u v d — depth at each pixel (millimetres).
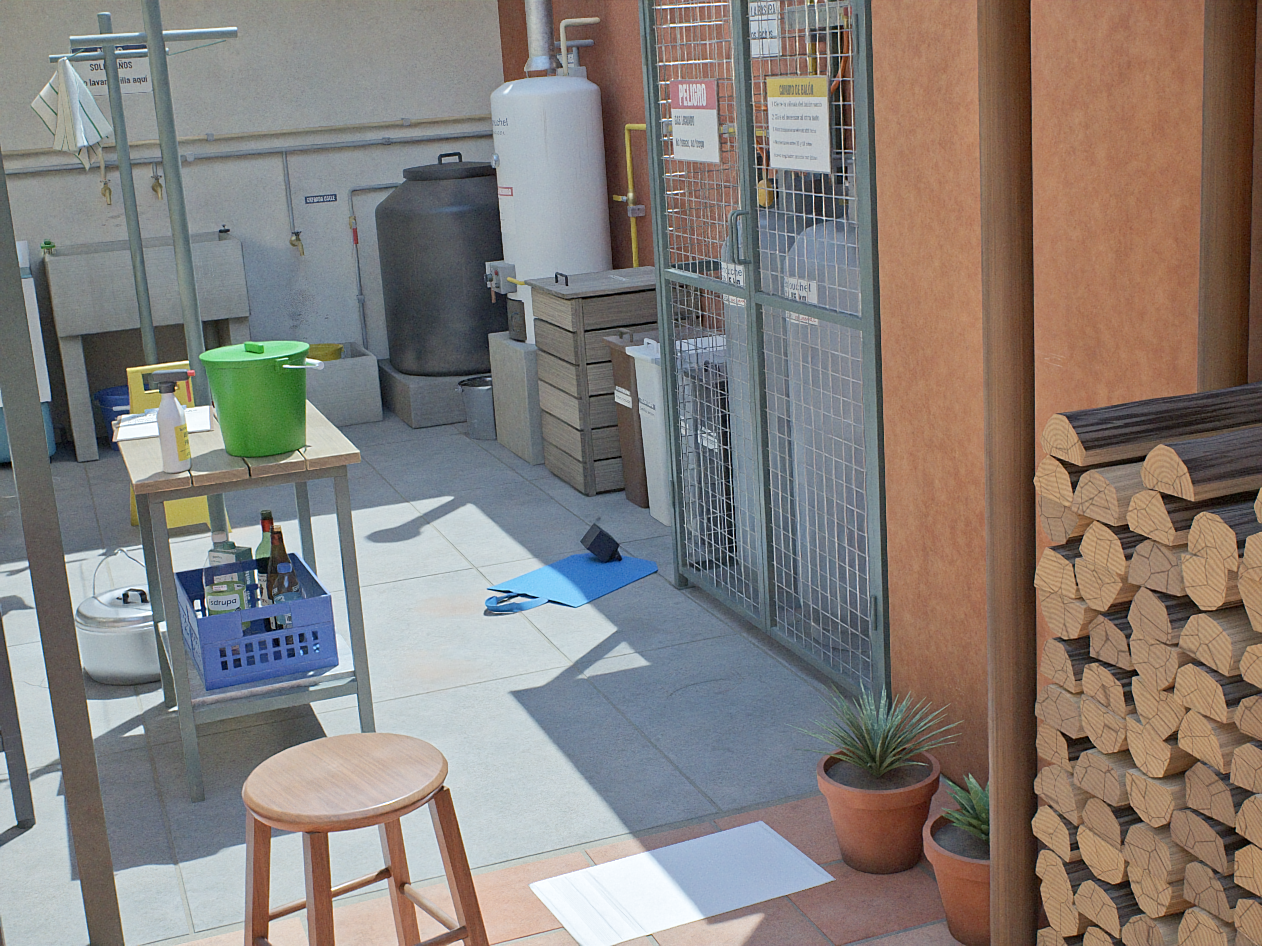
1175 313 2578
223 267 7086
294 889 3230
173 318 7058
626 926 3006
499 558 5310
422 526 5741
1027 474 2284
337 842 3416
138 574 5404
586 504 5882
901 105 3270
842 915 2997
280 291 7749
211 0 7380
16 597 5243
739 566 5058
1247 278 2347
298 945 3020
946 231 3180
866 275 3509
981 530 3219
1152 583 2045
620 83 6436
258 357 3522
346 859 3339
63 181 7321
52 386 7482
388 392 7705
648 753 3748
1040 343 2937
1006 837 2416
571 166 6338
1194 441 1988
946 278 3205
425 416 7309
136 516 5995
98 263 6906
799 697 4013
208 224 7573
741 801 3478
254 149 7539
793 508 4543
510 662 4379
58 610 2881
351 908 3142
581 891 3144
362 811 2503
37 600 2865
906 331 3382
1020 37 2138
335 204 7754
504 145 6376
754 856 3234
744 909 3040
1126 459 2218
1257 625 1869
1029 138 2179
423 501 6073
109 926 3029
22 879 3348
